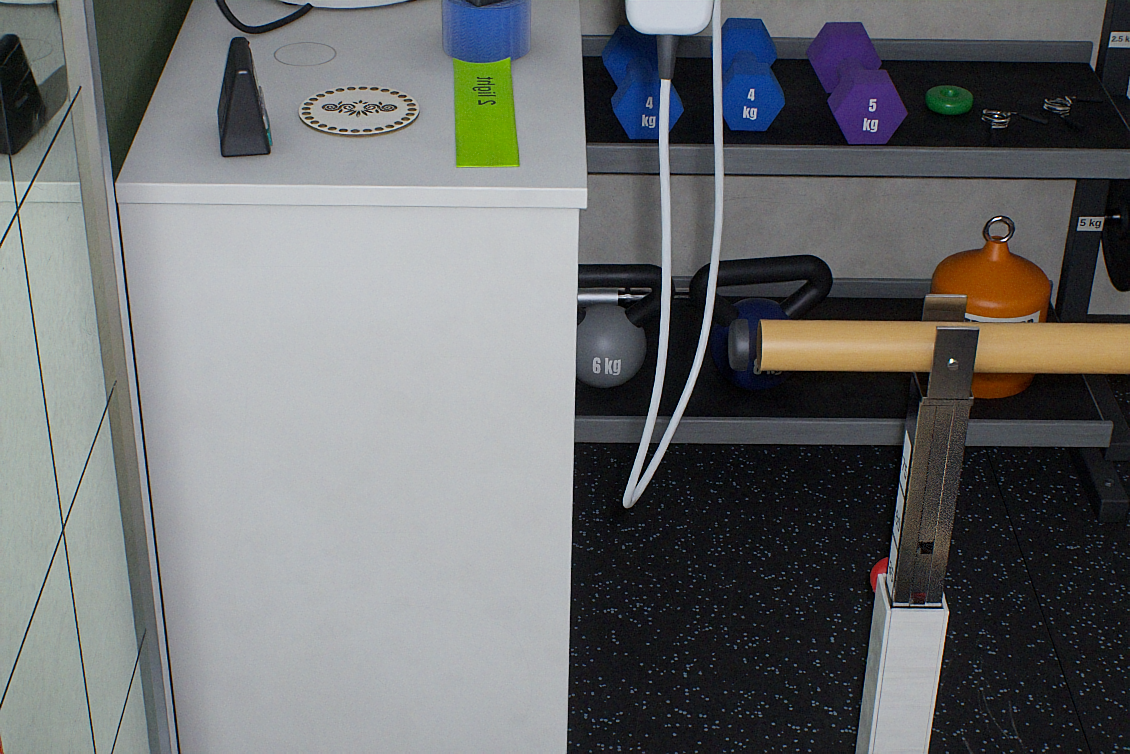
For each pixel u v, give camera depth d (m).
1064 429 2.632
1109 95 2.712
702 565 2.608
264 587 1.726
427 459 1.657
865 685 1.659
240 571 1.717
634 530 2.673
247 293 1.572
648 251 2.988
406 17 1.824
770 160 2.464
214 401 1.625
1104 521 2.702
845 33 2.605
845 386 2.728
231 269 1.561
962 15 2.795
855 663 2.442
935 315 1.476
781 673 2.423
